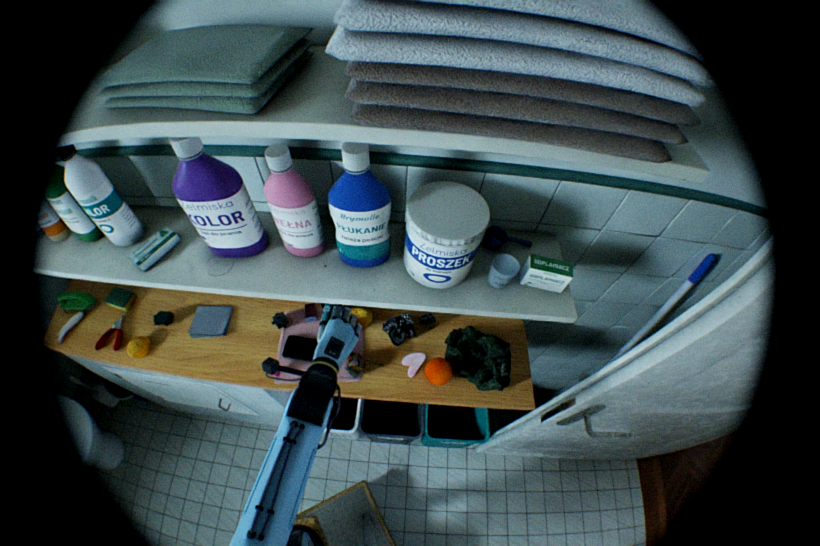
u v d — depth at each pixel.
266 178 0.668
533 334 1.189
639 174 0.597
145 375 1.056
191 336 0.970
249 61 0.313
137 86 0.323
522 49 0.251
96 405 1.669
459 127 0.312
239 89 0.311
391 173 0.639
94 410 1.651
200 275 0.639
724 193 0.601
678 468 1.614
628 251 0.774
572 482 1.596
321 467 1.605
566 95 0.273
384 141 0.338
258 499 0.433
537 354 1.344
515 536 1.453
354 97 0.293
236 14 0.417
